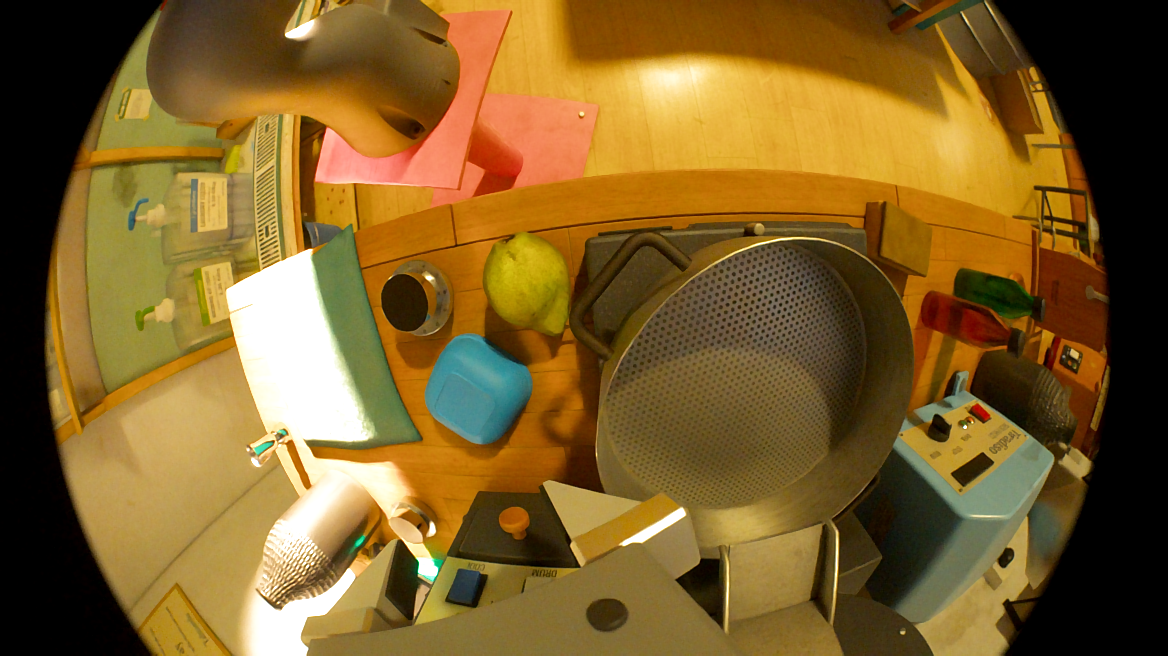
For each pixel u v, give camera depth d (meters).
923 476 0.184
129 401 0.299
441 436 0.360
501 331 0.318
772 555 0.185
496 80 0.953
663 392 0.265
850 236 0.217
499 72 0.943
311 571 0.252
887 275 0.259
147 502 0.267
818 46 0.748
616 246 0.243
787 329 0.240
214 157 0.598
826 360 0.243
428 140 0.423
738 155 0.958
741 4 0.746
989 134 0.562
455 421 0.299
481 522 0.302
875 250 0.235
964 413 0.220
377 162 0.437
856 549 0.197
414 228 0.297
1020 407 0.147
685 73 0.889
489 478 0.371
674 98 0.925
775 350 0.246
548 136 0.995
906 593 0.149
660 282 0.219
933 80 0.611
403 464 0.383
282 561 0.230
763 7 0.732
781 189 0.254
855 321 0.231
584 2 0.825
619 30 0.858
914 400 0.292
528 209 0.284
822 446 0.266
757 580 0.181
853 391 0.248
